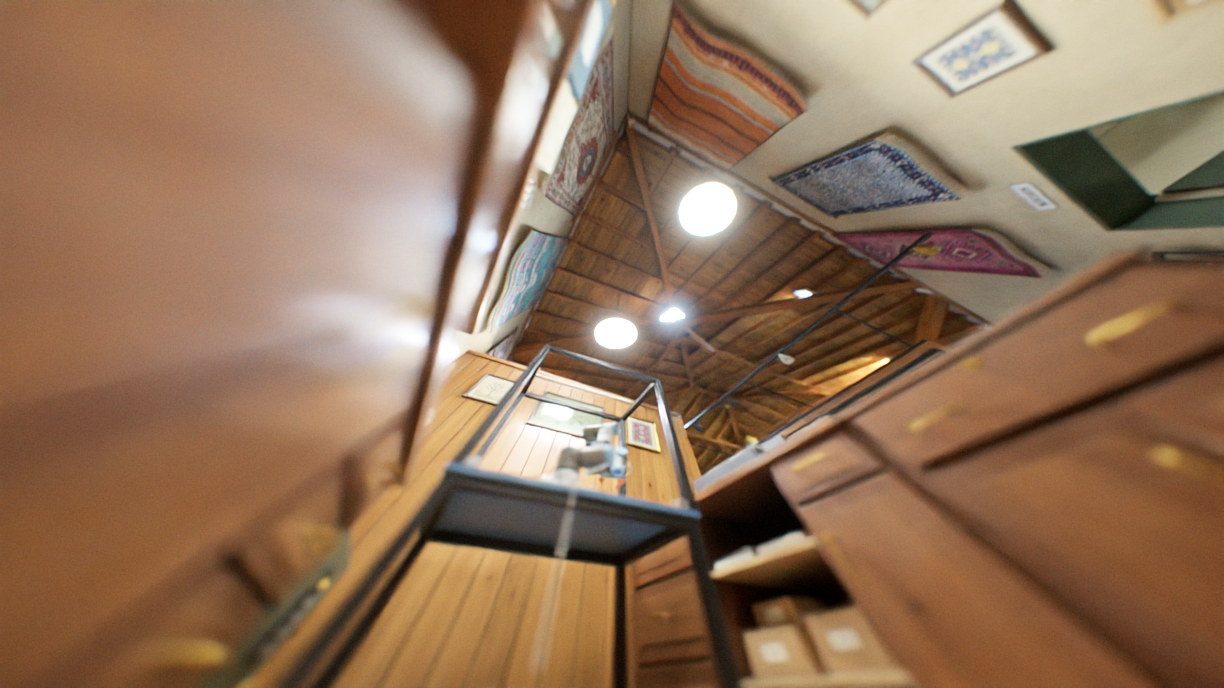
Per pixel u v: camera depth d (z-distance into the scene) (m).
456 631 0.824
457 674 0.754
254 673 0.588
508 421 1.692
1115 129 1.678
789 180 2.362
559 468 0.896
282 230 0.161
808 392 6.192
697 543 0.777
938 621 0.442
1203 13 0.709
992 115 1.173
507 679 0.781
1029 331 0.530
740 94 1.629
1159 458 0.362
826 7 1.055
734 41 1.361
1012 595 0.401
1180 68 0.817
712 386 6.487
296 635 0.707
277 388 0.222
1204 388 0.363
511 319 2.990
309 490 0.354
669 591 0.936
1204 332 0.383
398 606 0.823
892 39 1.063
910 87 1.208
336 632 0.405
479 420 1.604
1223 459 0.331
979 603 0.419
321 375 0.254
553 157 1.092
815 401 6.157
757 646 0.686
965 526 0.482
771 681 0.608
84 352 0.120
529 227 1.901
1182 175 1.365
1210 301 0.391
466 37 0.233
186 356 0.156
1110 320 0.456
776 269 3.901
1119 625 0.340
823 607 0.736
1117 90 0.924
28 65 0.080
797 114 1.569
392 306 0.295
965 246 2.153
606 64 1.415
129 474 0.161
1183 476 0.344
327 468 0.361
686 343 5.491
